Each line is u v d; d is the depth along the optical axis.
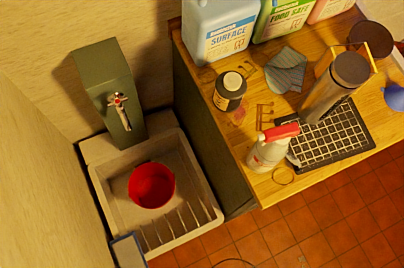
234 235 1.822
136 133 1.482
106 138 1.610
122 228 1.628
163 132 1.643
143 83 1.421
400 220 1.924
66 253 0.865
